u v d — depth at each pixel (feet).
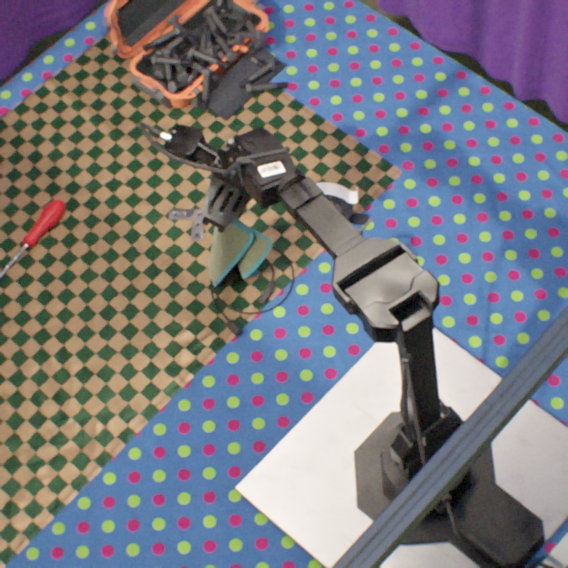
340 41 7.004
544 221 6.285
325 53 6.965
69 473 5.771
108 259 6.365
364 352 5.983
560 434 5.651
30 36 7.111
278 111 6.773
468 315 6.042
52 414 5.935
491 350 5.935
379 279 4.522
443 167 6.503
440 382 5.835
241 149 5.071
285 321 6.103
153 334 6.119
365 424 5.756
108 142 6.755
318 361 5.977
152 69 6.970
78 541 5.596
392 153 6.573
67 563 5.545
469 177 6.458
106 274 6.319
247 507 5.623
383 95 6.779
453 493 5.321
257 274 6.250
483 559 5.348
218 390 5.939
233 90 6.848
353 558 2.417
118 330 6.146
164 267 6.314
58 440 5.862
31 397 5.991
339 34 7.031
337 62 6.925
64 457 5.815
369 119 6.701
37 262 6.389
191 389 5.952
